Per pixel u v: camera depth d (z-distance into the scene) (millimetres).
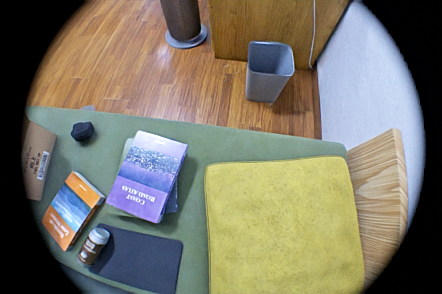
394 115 460
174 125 568
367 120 585
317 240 347
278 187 391
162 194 439
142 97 1094
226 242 376
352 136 665
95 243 406
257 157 533
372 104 564
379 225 406
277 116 1046
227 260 357
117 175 475
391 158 406
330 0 695
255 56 980
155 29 1297
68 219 449
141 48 1232
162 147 478
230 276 344
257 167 437
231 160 531
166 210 466
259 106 1068
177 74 1148
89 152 540
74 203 464
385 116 499
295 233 354
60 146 547
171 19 1034
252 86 929
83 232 463
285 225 360
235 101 1080
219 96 1092
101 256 440
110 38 1282
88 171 521
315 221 359
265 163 446
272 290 323
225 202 403
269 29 920
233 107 1067
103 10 1427
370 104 575
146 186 445
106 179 513
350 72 710
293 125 1027
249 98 1050
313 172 413
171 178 452
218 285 356
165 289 418
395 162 390
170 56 1200
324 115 923
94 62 1203
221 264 362
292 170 416
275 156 534
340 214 373
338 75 810
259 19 873
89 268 427
